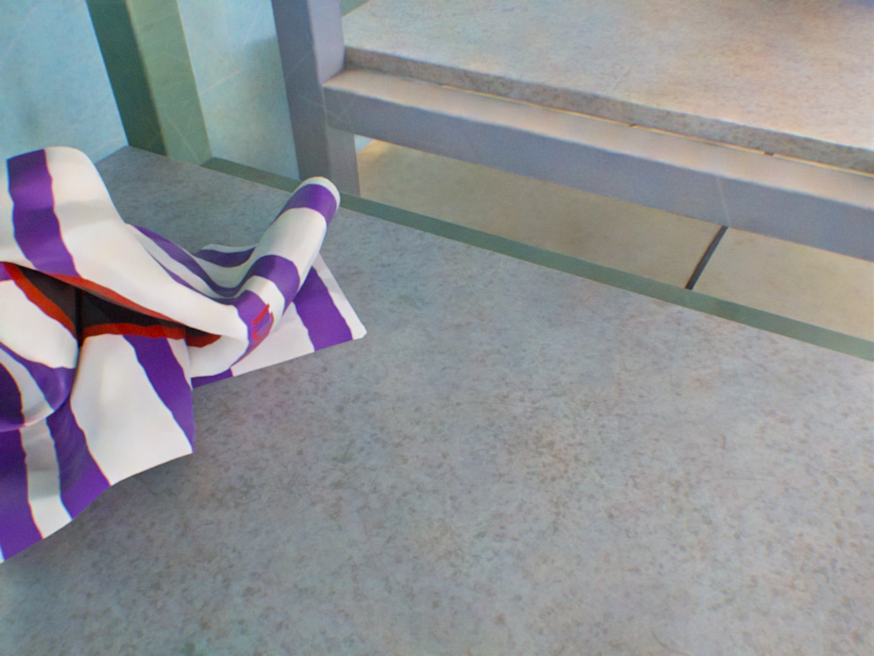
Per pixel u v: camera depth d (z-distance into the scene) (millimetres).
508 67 668
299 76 708
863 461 357
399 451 371
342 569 327
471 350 419
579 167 623
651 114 614
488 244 518
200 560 332
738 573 319
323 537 338
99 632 311
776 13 730
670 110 605
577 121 634
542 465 362
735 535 331
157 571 329
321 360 418
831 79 629
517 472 359
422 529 339
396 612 312
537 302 445
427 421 384
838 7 734
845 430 370
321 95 709
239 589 322
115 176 563
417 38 720
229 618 313
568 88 636
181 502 355
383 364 414
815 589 312
